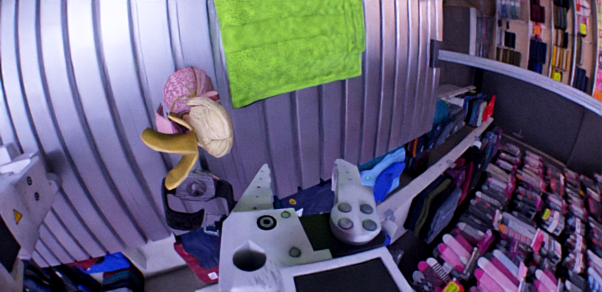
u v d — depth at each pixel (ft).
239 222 0.256
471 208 3.439
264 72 0.607
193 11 0.480
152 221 0.649
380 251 0.166
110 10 0.336
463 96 4.839
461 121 3.807
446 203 2.749
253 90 0.621
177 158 0.630
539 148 5.541
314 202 2.120
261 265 0.240
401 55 0.984
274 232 0.246
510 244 2.419
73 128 0.386
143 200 0.605
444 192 2.923
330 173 1.037
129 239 0.611
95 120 0.430
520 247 2.236
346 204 0.280
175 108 0.310
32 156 0.267
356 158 1.098
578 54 2.059
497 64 0.769
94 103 0.412
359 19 0.723
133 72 0.457
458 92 4.740
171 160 0.622
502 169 4.589
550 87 0.496
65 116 0.357
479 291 1.992
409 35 0.969
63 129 0.362
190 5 0.467
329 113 0.886
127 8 0.368
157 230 0.672
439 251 2.916
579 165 3.148
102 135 0.458
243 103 0.620
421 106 1.272
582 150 2.960
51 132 0.332
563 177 3.181
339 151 1.008
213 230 1.486
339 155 1.019
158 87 0.517
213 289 1.738
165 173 0.623
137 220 0.612
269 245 0.225
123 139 0.534
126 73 0.445
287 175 0.901
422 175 3.196
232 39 0.498
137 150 0.544
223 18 0.466
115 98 0.450
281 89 0.691
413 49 1.019
